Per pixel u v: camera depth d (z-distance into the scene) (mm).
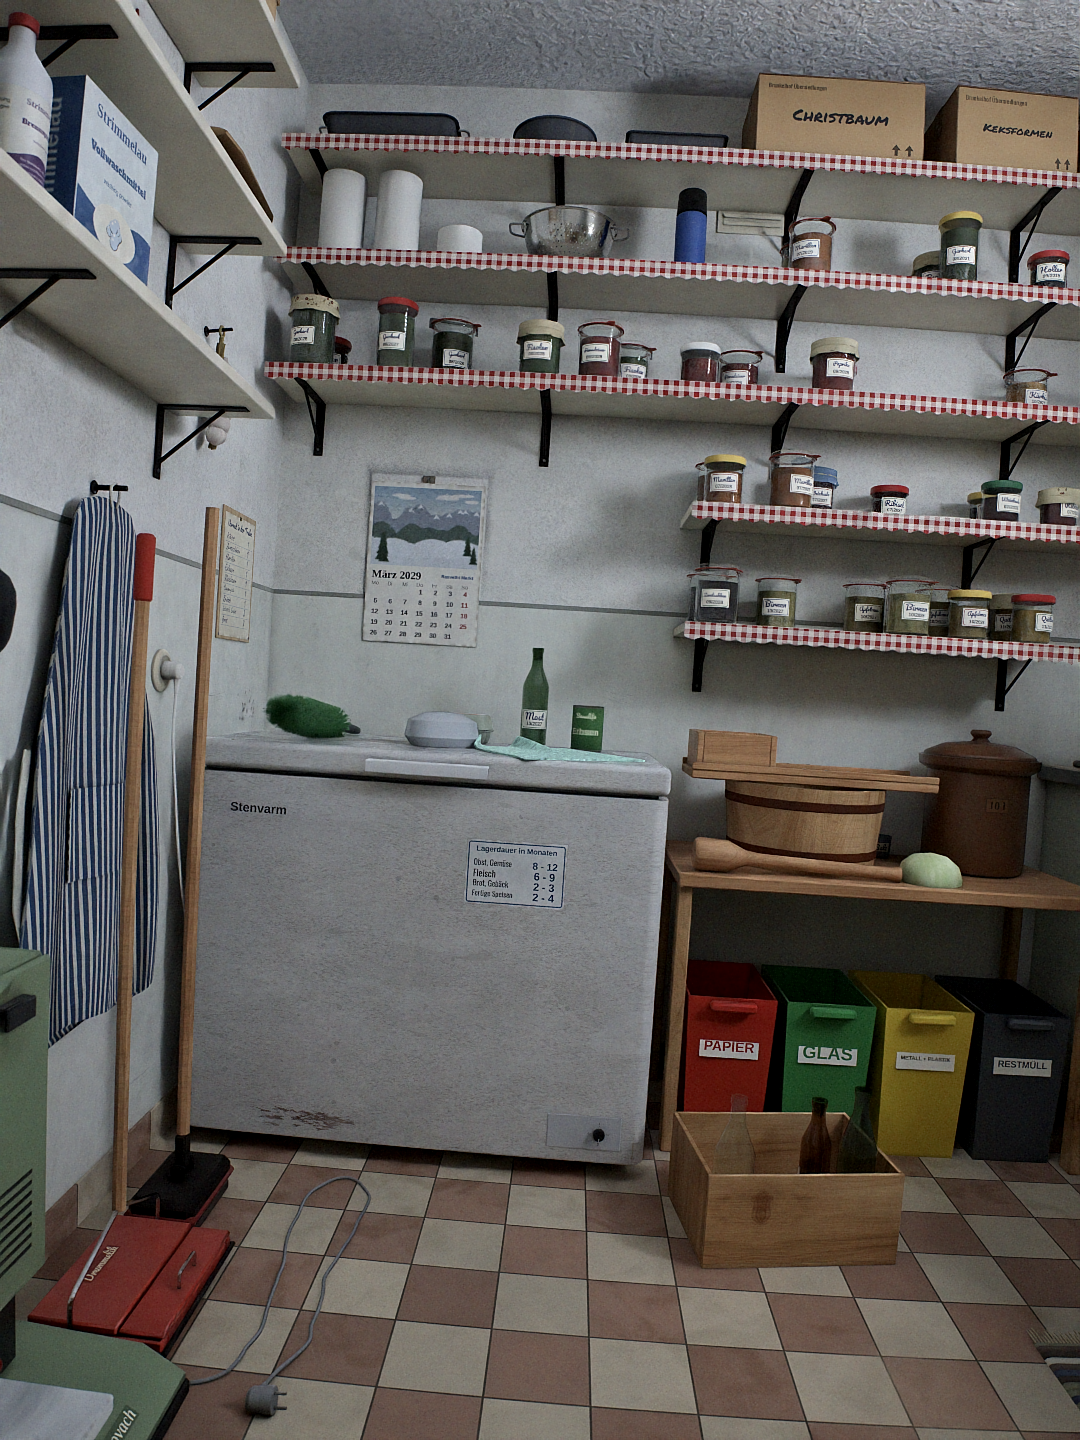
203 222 1704
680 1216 1787
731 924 2508
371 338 2511
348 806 1920
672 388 2223
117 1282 1389
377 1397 1279
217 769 1951
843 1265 1661
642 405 2367
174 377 1605
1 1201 1091
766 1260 1646
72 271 1171
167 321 1345
